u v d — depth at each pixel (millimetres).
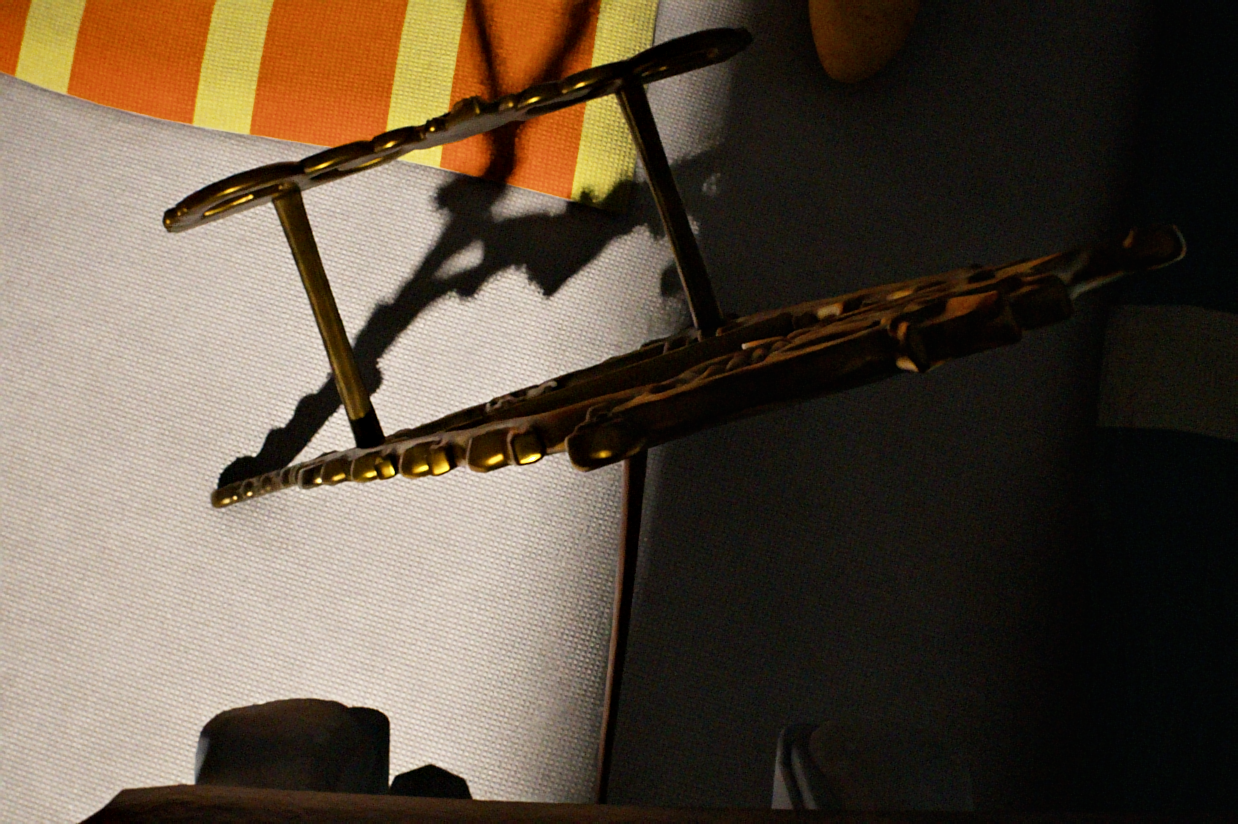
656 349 378
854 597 436
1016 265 188
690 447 443
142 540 422
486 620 425
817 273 461
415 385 441
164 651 415
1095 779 400
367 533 428
